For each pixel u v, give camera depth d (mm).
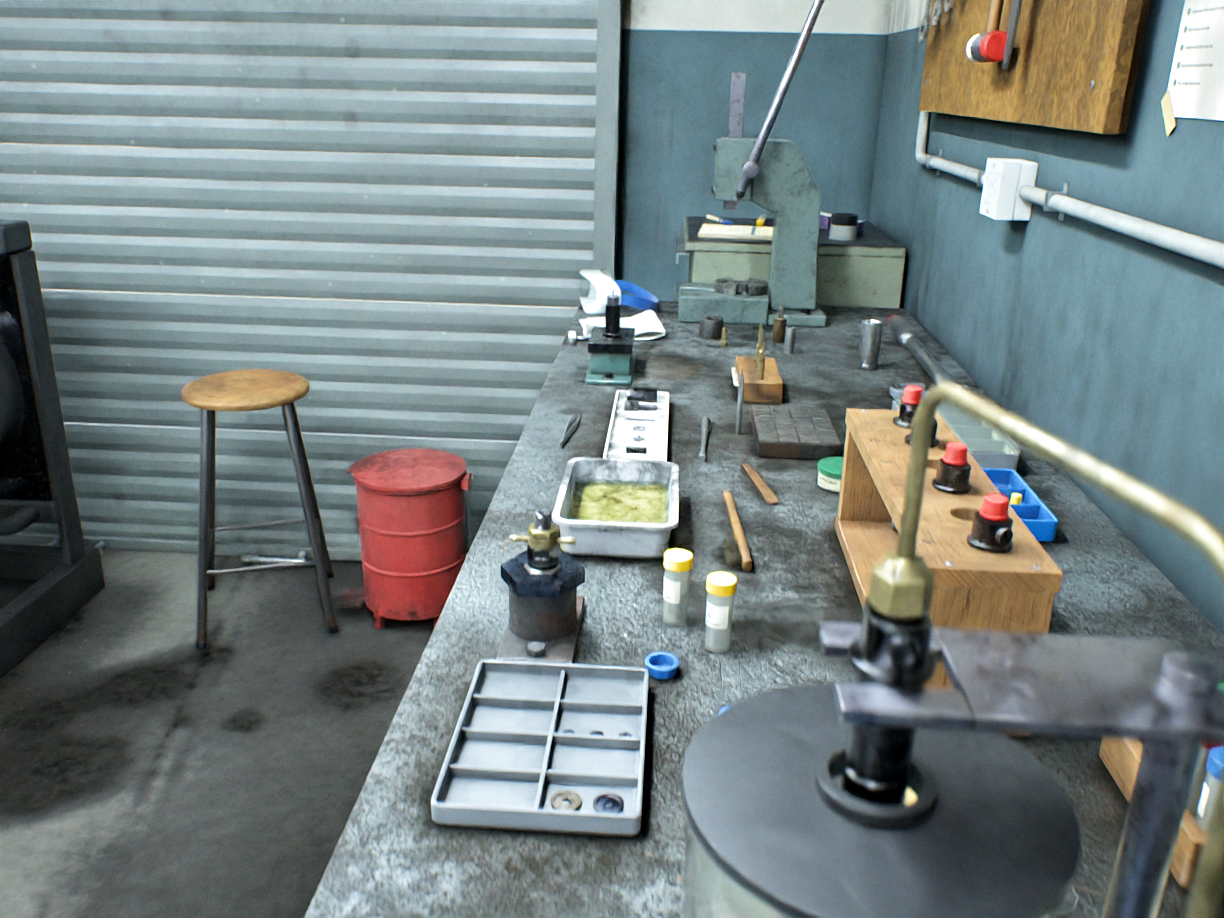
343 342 2792
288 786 2051
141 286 2786
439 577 2572
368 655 2519
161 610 2706
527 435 1333
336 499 2946
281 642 2567
